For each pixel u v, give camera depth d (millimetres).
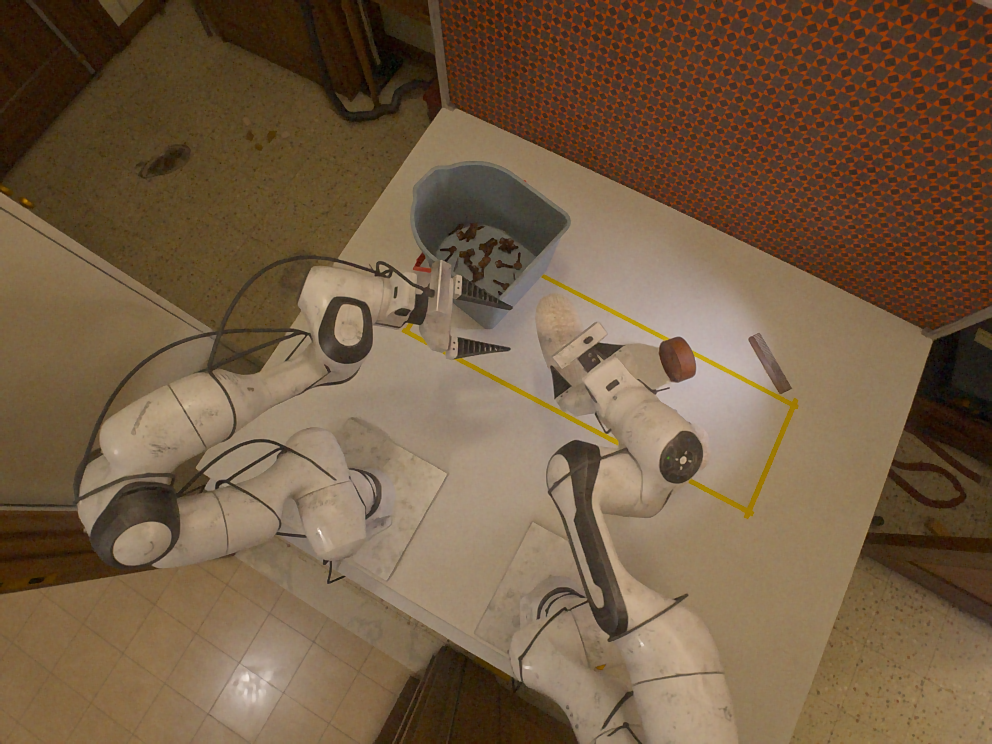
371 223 1512
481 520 1304
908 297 1354
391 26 2425
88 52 2447
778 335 1424
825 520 1301
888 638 1887
